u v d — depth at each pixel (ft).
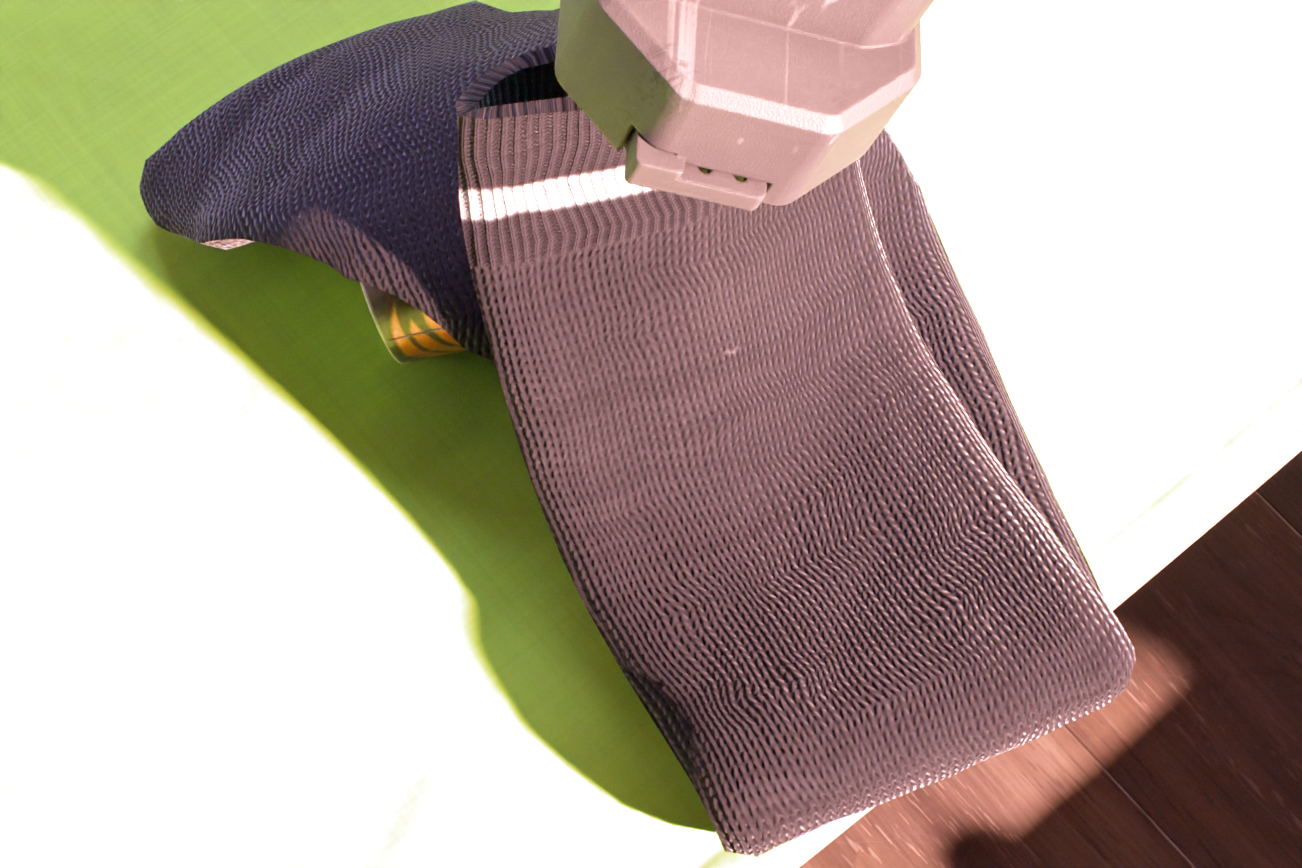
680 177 1.187
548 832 1.489
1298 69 1.753
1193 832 3.890
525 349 1.456
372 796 1.506
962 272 1.677
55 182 1.756
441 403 1.645
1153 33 1.775
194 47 1.812
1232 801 3.913
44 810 1.510
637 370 1.486
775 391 1.538
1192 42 1.769
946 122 1.742
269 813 1.503
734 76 1.150
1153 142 1.725
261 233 1.540
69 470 1.633
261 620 1.570
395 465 1.623
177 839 1.497
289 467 1.626
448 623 1.563
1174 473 1.591
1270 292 1.658
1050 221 1.695
